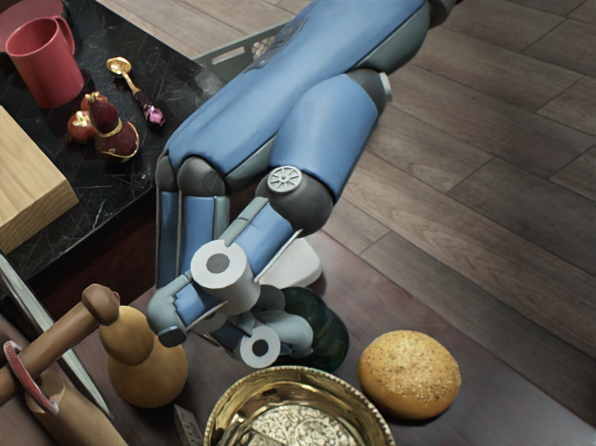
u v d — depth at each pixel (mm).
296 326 367
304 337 366
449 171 1572
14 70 1007
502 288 1359
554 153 1503
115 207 735
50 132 872
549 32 1717
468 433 518
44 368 211
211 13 2349
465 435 518
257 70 376
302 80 341
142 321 557
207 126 356
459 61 1770
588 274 1318
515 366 1262
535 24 1750
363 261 641
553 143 1519
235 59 2000
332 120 328
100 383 669
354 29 344
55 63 852
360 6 349
